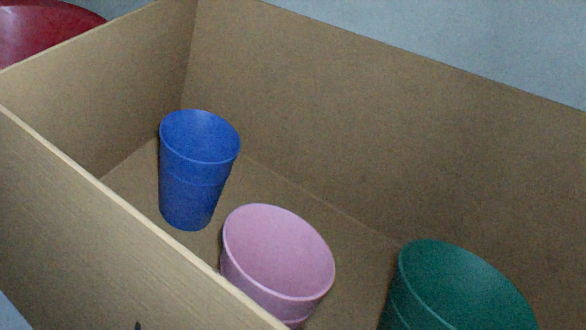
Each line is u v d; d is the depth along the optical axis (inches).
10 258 13.58
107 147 18.82
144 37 18.00
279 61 18.47
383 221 17.32
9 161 11.81
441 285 13.22
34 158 10.84
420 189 16.07
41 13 26.46
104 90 17.15
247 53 19.39
